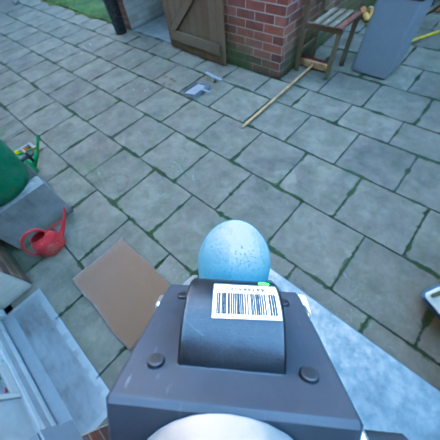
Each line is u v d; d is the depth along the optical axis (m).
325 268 1.424
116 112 2.484
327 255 1.465
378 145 1.901
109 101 2.606
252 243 0.173
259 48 2.433
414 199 1.614
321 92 2.335
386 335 1.215
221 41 2.560
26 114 2.625
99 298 1.446
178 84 2.657
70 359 1.292
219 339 0.081
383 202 1.624
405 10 1.923
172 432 0.064
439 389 1.086
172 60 2.963
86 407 1.171
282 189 1.760
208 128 2.208
